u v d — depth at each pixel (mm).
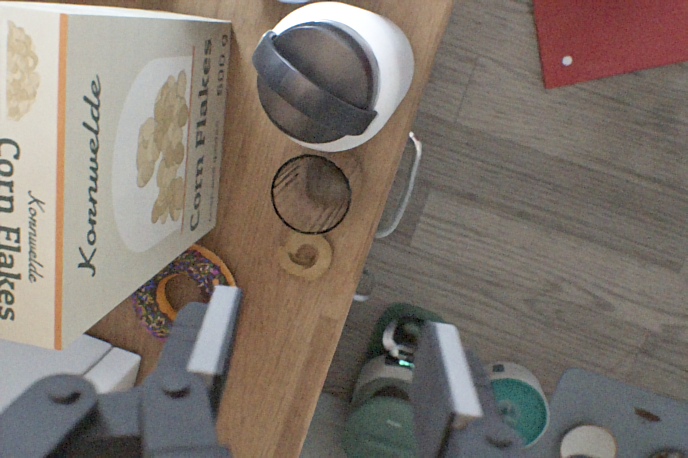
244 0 610
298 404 714
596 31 1410
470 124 1506
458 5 1444
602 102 1459
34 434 111
